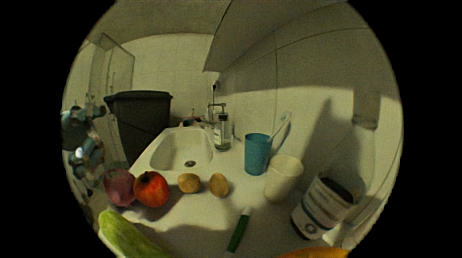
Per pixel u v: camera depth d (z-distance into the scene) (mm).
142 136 672
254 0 84
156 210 106
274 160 176
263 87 286
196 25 953
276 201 139
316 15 58
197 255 51
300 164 144
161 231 71
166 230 77
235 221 116
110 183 74
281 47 186
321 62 108
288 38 154
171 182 187
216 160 302
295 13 90
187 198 154
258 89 312
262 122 312
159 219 91
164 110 826
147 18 428
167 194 130
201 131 644
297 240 60
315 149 149
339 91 92
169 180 192
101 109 50
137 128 616
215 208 140
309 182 153
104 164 397
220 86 747
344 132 92
